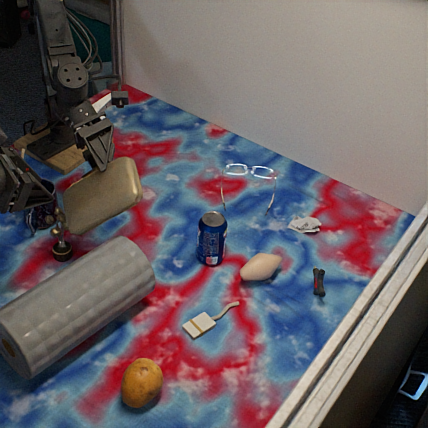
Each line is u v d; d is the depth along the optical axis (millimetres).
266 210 1600
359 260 1493
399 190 1603
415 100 1447
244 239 1520
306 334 1329
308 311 1374
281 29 1551
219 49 1696
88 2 3264
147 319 1332
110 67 2648
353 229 1569
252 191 1649
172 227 1535
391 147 1550
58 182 1628
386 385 1083
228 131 1834
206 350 1285
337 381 576
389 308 641
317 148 1683
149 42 1830
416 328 1083
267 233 1540
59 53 1370
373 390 884
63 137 1687
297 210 1607
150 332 1309
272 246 1509
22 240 1474
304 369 1267
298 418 554
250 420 1179
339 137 1623
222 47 1686
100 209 1285
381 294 663
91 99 1910
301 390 567
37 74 3431
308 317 1362
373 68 1465
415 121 1475
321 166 1708
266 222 1568
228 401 1205
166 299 1374
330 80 1548
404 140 1518
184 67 1803
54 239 1482
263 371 1257
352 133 1593
